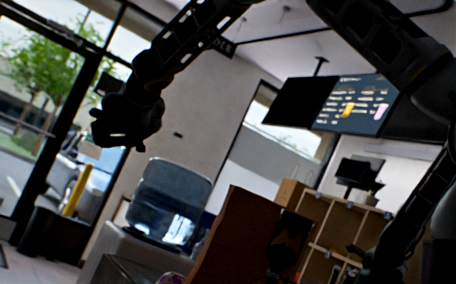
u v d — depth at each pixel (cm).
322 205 365.3
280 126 571.0
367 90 481.3
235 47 488.5
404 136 412.8
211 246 162.7
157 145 665.7
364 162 338.0
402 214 154.7
